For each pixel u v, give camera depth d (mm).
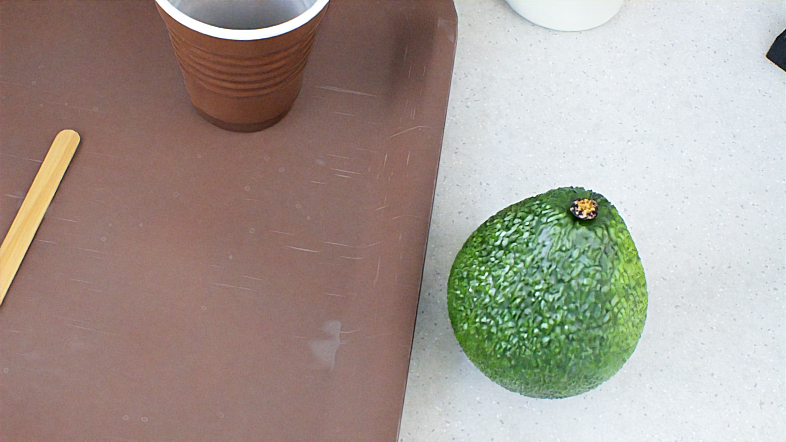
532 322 373
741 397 441
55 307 427
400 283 429
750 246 476
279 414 415
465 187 477
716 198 487
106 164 461
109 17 498
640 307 387
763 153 501
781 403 442
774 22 541
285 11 474
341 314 438
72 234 443
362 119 484
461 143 488
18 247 436
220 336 428
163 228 449
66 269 436
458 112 496
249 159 469
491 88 504
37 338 420
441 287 452
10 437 401
